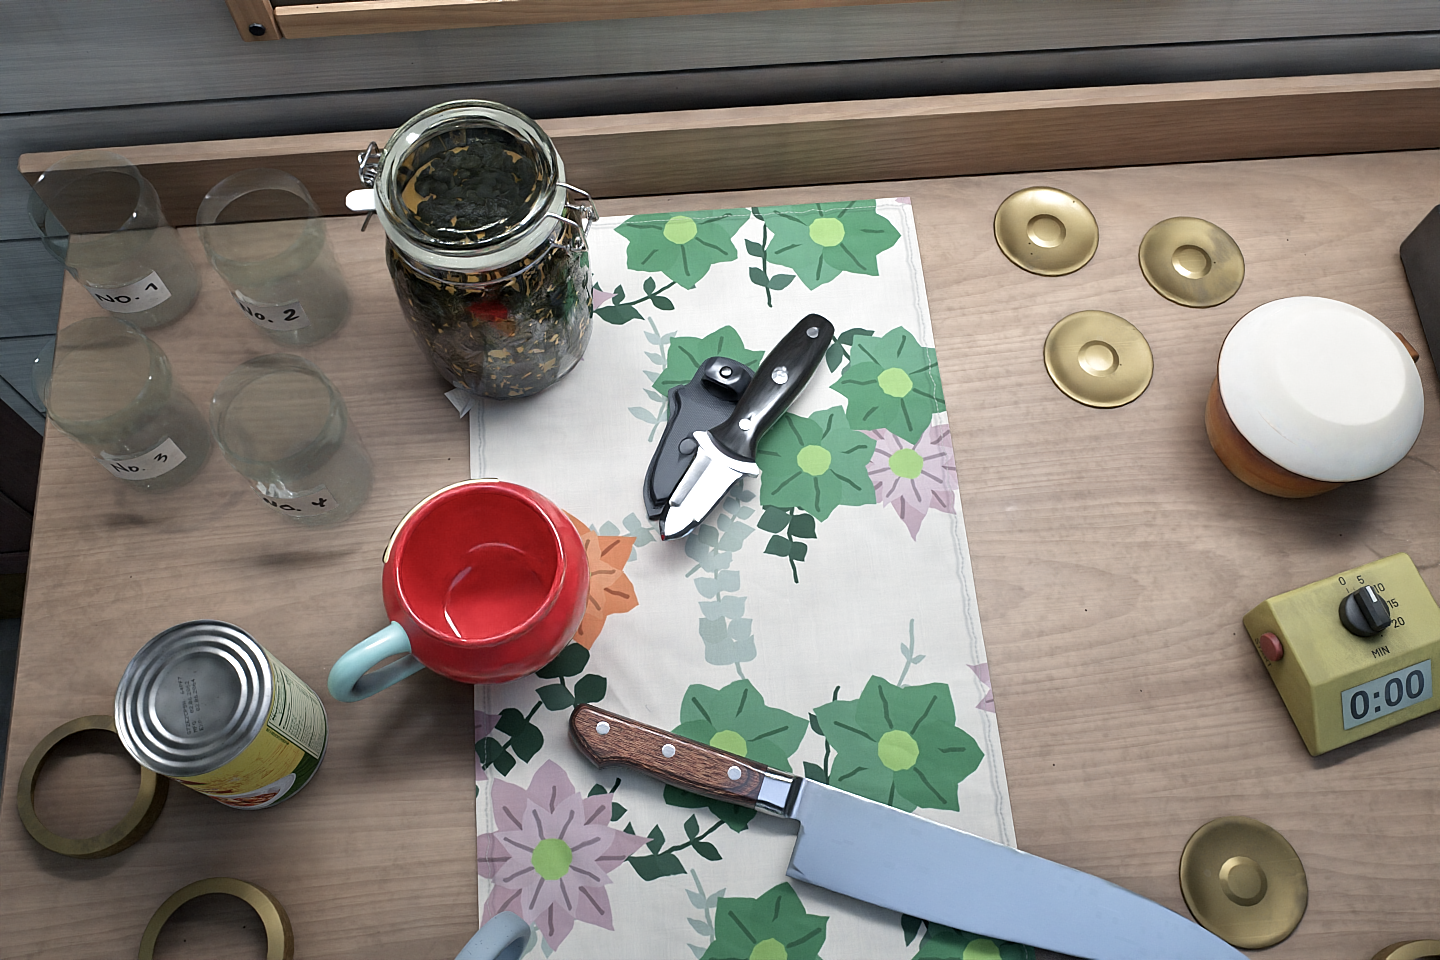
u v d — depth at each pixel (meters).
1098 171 0.851
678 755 0.677
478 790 0.688
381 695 0.709
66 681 0.709
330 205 0.815
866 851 0.669
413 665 0.686
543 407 0.776
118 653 0.715
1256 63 0.802
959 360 0.795
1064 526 0.754
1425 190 0.850
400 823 0.683
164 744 0.598
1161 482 0.766
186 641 0.617
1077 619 0.732
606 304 0.804
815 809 0.677
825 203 0.836
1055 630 0.730
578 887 0.670
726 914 0.667
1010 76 0.794
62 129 0.761
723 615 0.728
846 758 0.698
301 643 0.719
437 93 0.763
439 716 0.705
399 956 0.657
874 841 0.671
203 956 0.655
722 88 0.781
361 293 0.806
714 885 0.672
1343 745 0.696
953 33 0.754
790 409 0.778
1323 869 0.681
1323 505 0.762
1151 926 0.657
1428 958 0.664
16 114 0.749
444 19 0.689
